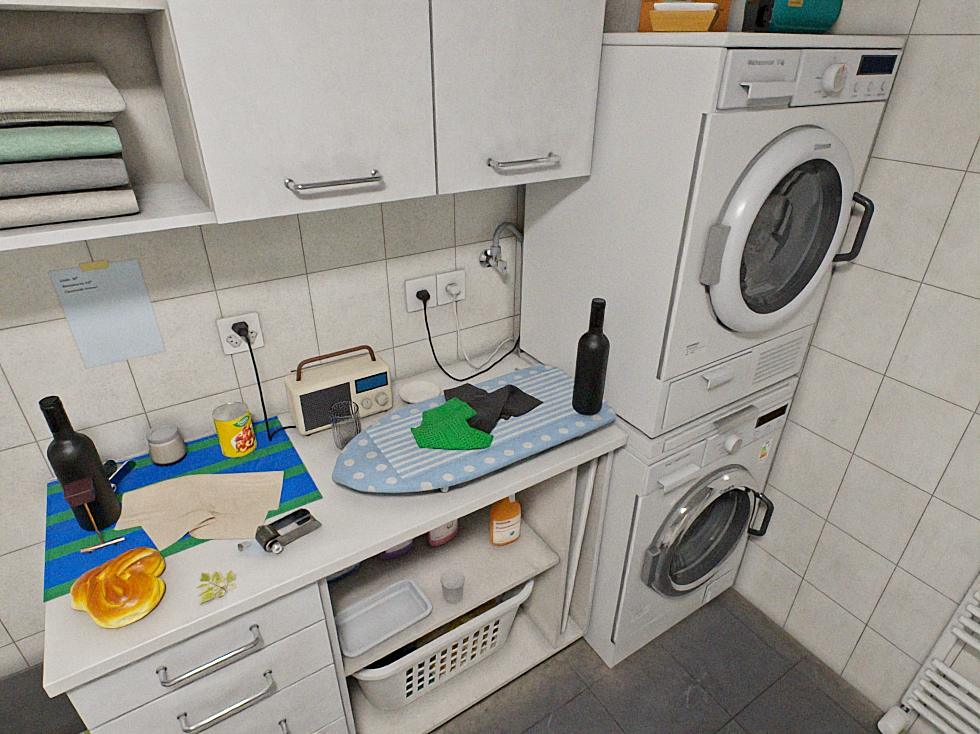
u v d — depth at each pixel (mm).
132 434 1292
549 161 1160
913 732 1660
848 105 1234
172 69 874
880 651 1681
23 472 1204
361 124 967
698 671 1829
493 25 1019
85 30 958
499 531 1585
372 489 1151
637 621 1773
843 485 1642
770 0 1078
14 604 1309
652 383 1322
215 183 886
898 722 1550
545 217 1493
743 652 1888
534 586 1765
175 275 1203
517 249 1663
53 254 1075
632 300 1306
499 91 1078
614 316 1371
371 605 1435
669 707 1729
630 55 1133
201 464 1288
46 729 1449
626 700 1746
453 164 1090
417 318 1576
